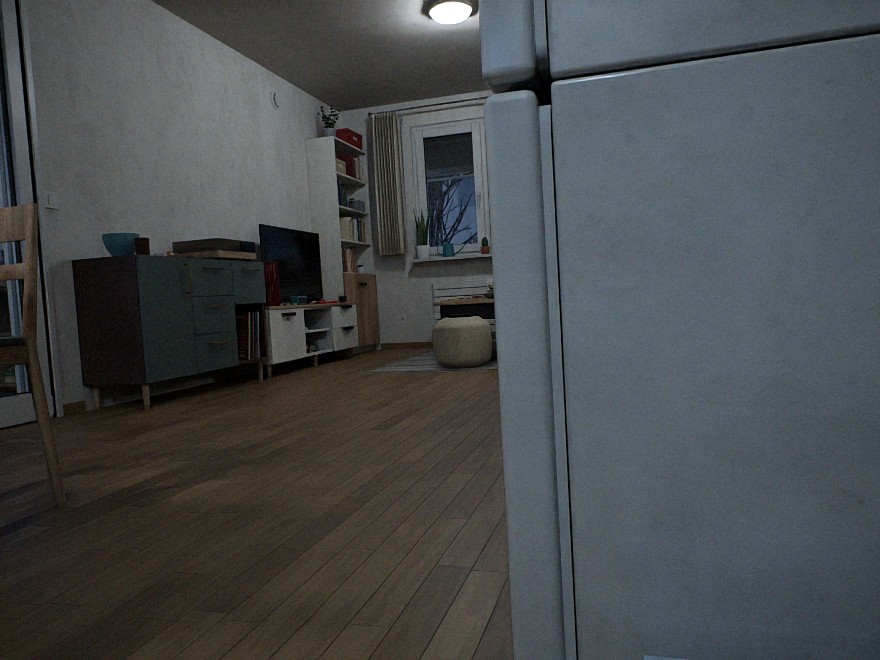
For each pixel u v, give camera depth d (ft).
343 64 18.030
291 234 17.826
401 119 21.847
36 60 10.993
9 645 3.341
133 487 6.283
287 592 3.771
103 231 12.237
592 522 2.037
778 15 1.802
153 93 13.681
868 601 1.842
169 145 14.094
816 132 1.796
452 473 6.118
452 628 3.251
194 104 14.965
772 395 1.872
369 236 22.332
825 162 1.796
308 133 20.250
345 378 14.424
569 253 2.000
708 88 1.862
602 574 2.040
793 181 1.820
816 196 1.807
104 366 11.473
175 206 14.200
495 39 2.016
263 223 17.567
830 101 1.782
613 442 2.003
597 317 1.990
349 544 4.466
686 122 1.884
